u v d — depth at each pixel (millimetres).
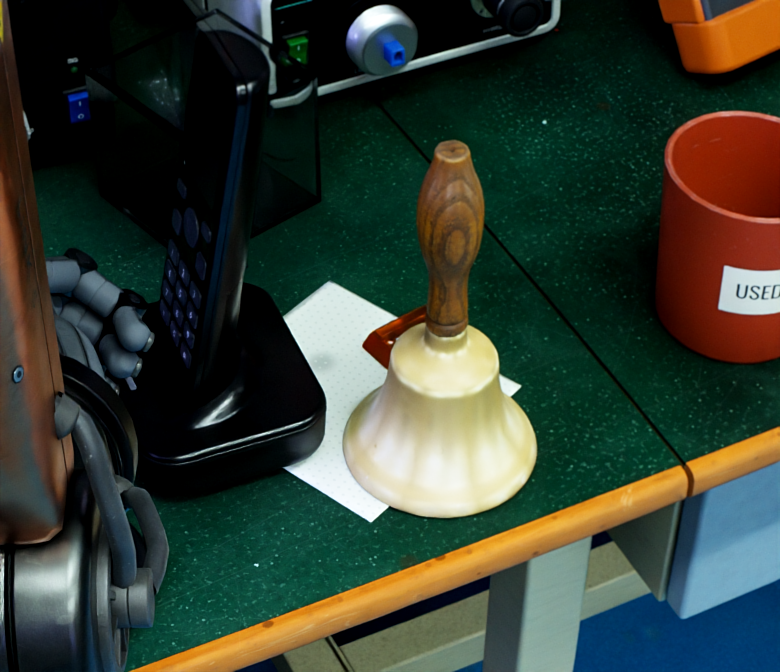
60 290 671
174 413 800
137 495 536
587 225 904
